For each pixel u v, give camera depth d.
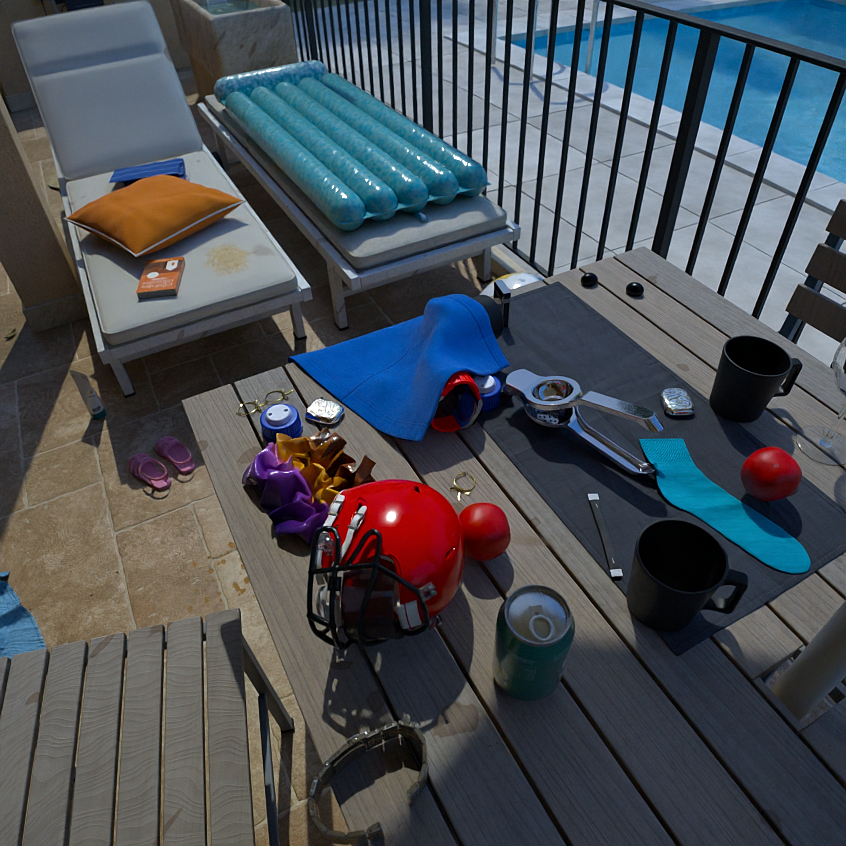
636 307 1.026
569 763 0.547
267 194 3.057
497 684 0.600
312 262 2.588
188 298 1.789
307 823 1.165
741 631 0.628
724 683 0.591
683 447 0.801
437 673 0.610
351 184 2.064
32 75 2.422
